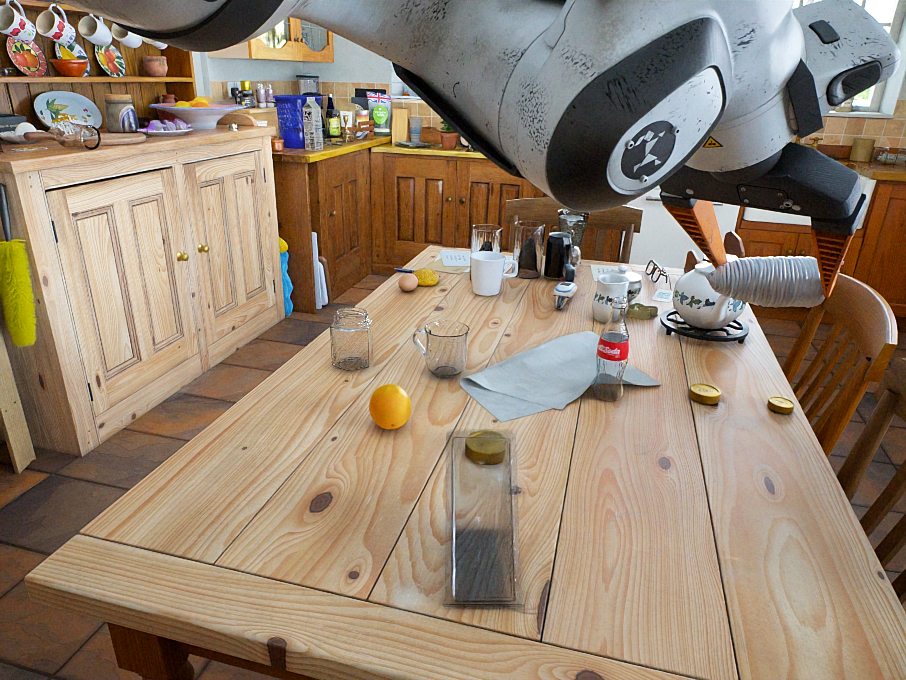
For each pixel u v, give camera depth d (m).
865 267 3.385
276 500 0.796
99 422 2.259
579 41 0.306
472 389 1.088
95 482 2.071
